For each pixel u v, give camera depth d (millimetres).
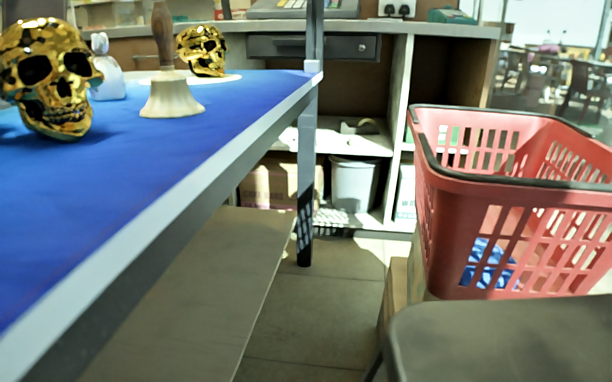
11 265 159
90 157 308
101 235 187
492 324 254
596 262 410
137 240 208
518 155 726
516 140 2917
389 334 251
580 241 396
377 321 1016
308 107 1016
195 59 832
